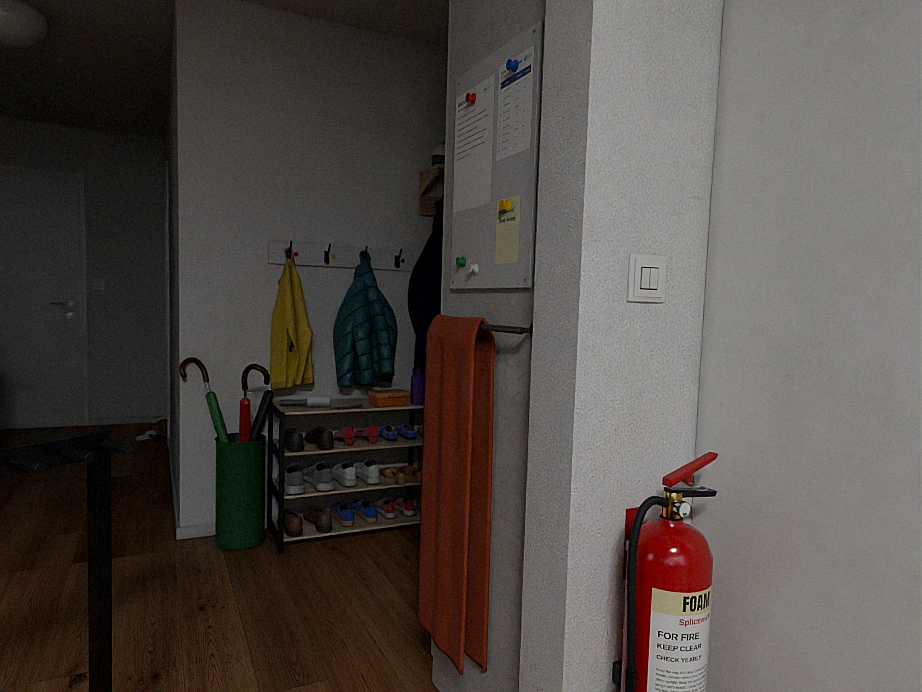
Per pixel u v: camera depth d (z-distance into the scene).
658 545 1.082
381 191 3.158
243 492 2.754
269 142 2.908
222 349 2.894
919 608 0.905
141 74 3.799
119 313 5.292
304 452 2.761
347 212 3.092
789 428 1.083
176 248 3.076
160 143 5.319
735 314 1.181
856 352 0.980
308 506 3.130
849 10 0.989
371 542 2.900
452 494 1.559
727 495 1.201
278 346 2.912
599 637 1.205
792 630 1.083
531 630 1.271
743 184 1.164
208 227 2.826
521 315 1.392
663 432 1.233
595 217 1.119
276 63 2.893
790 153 1.079
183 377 2.769
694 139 1.204
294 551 2.773
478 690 1.591
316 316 3.068
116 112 4.619
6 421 4.994
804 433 1.059
